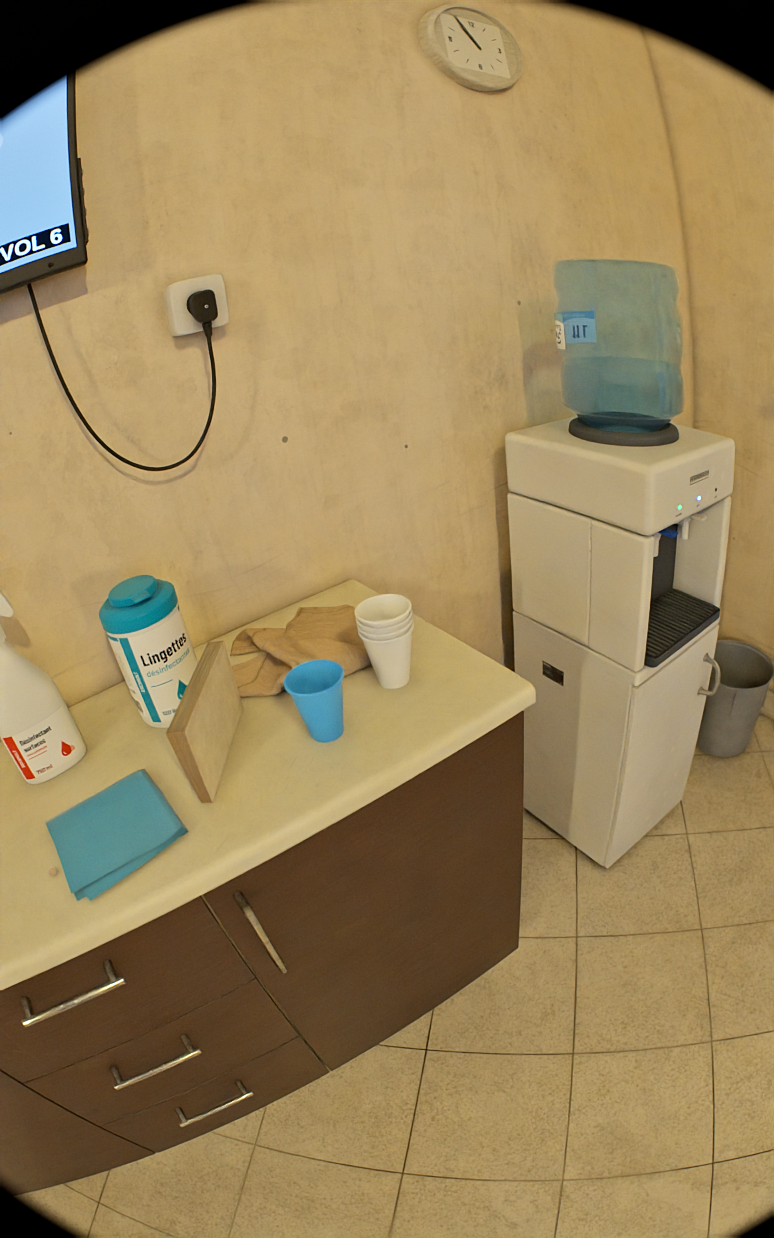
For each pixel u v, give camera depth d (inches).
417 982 38.45
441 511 45.31
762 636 65.14
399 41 24.88
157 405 30.23
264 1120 36.60
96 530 31.04
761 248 42.32
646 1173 28.68
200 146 23.60
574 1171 30.35
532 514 43.68
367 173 30.05
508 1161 32.16
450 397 41.56
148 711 30.37
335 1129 35.93
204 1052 28.55
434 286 36.81
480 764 31.68
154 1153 30.55
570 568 42.81
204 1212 28.38
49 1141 23.80
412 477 42.56
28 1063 21.07
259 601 39.40
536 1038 41.35
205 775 25.52
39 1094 22.20
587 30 30.21
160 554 34.06
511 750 32.87
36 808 26.34
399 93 27.60
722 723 61.54
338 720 28.35
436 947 37.62
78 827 24.73
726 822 56.45
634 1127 32.51
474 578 50.06
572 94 33.86
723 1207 23.64
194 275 27.84
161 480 32.27
